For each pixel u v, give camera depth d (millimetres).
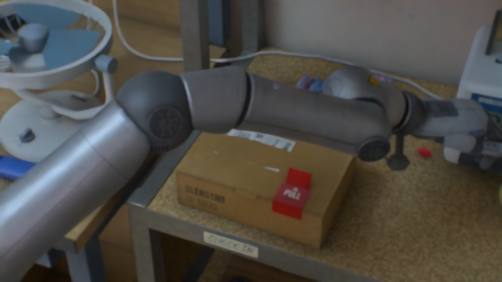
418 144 1259
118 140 789
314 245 1068
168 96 794
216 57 1468
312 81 1359
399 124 1002
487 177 1196
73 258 1170
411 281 1029
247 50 1488
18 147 1218
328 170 1096
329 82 981
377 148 914
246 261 1486
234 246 1110
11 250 781
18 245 782
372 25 1406
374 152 918
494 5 1293
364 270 1043
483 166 1093
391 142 1263
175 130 801
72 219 801
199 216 1123
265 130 866
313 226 1044
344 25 1430
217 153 1125
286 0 1445
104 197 811
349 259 1058
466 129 1017
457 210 1137
